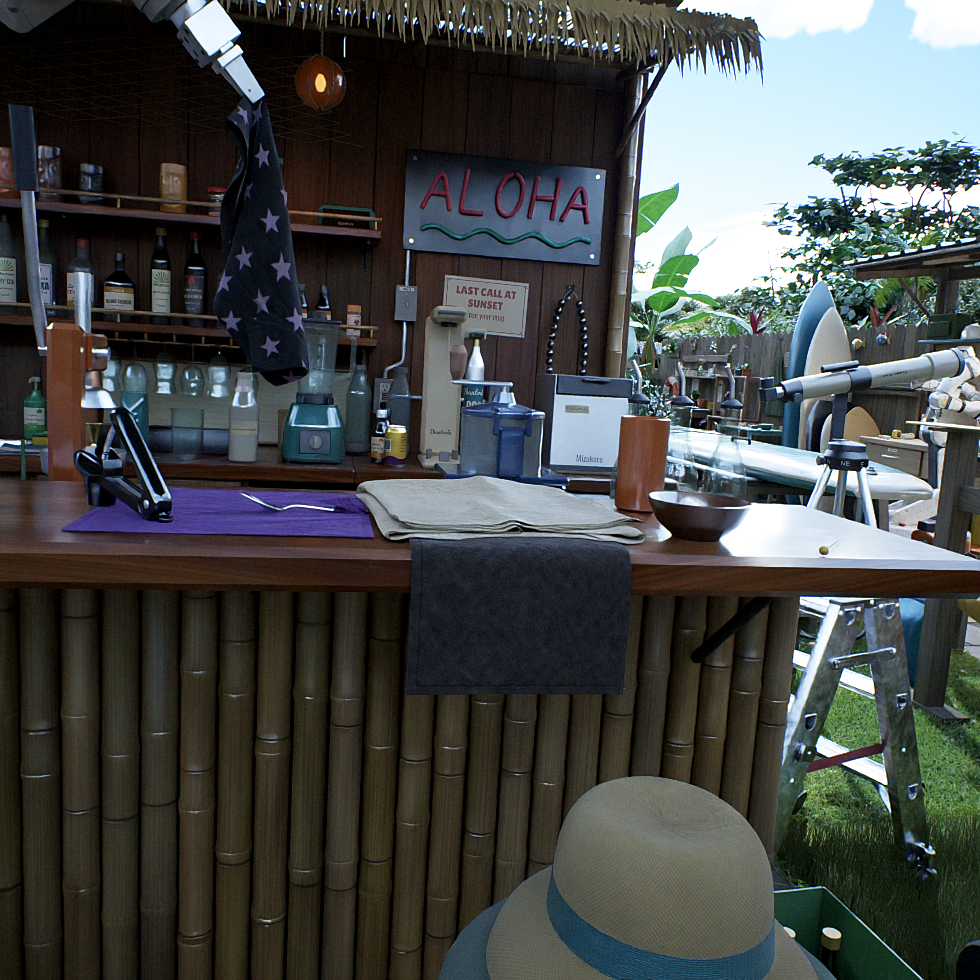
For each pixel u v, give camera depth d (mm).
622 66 2966
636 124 2892
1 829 1018
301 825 1083
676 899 610
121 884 1052
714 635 1073
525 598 799
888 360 7668
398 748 1134
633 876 623
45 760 1017
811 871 2196
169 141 2831
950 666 3940
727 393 10685
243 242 1136
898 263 6389
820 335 7910
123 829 1044
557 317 3098
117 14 2771
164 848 1057
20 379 2855
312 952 1112
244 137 1088
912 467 6390
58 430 1118
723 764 1196
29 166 1075
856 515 7074
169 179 2725
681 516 893
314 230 2756
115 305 2728
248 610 1034
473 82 2973
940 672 3367
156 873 1057
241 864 1078
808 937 1710
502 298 3093
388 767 1093
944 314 6736
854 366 2790
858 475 2818
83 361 1131
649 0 3062
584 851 656
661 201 7294
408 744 1094
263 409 3002
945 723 3249
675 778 1166
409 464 2704
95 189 2695
